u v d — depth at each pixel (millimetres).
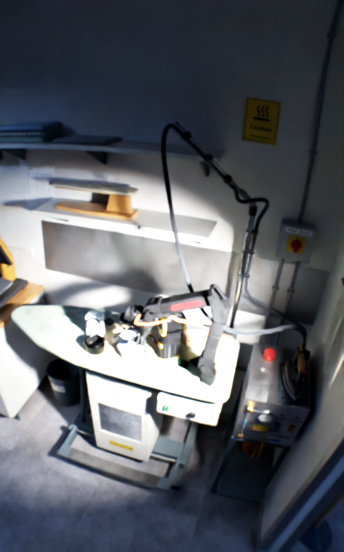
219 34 1245
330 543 1506
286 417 1340
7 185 1900
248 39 1225
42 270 2122
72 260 2012
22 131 1500
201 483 1836
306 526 1215
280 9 1137
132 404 1612
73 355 1500
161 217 1643
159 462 1959
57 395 2228
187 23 1254
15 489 1667
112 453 1989
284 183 1485
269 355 1533
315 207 1492
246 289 1633
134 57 1385
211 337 1280
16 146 1501
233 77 1324
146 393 1541
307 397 1344
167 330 1429
